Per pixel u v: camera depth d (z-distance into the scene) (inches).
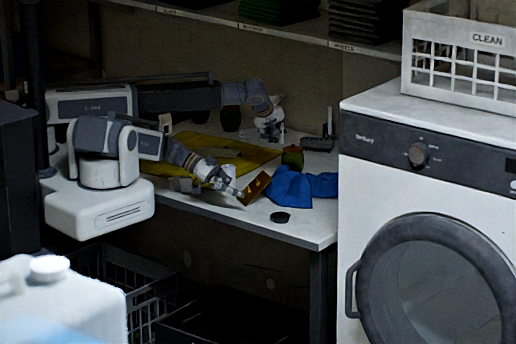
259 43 189.25
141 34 202.73
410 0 171.99
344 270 152.99
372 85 179.46
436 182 141.73
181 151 161.97
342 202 150.28
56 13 212.72
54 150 157.60
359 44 165.03
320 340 161.28
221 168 162.99
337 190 166.57
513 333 138.97
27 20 143.69
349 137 146.72
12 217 144.46
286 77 188.06
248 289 204.58
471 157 137.89
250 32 189.67
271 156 179.61
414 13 144.12
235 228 202.53
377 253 146.79
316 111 186.57
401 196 145.05
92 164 145.47
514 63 154.72
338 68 182.11
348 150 147.33
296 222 160.08
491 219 138.88
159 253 214.32
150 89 157.69
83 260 205.57
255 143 184.72
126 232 217.63
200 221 206.62
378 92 149.18
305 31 170.46
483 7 154.94
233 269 205.29
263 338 191.45
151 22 200.75
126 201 144.76
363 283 149.18
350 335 155.28
